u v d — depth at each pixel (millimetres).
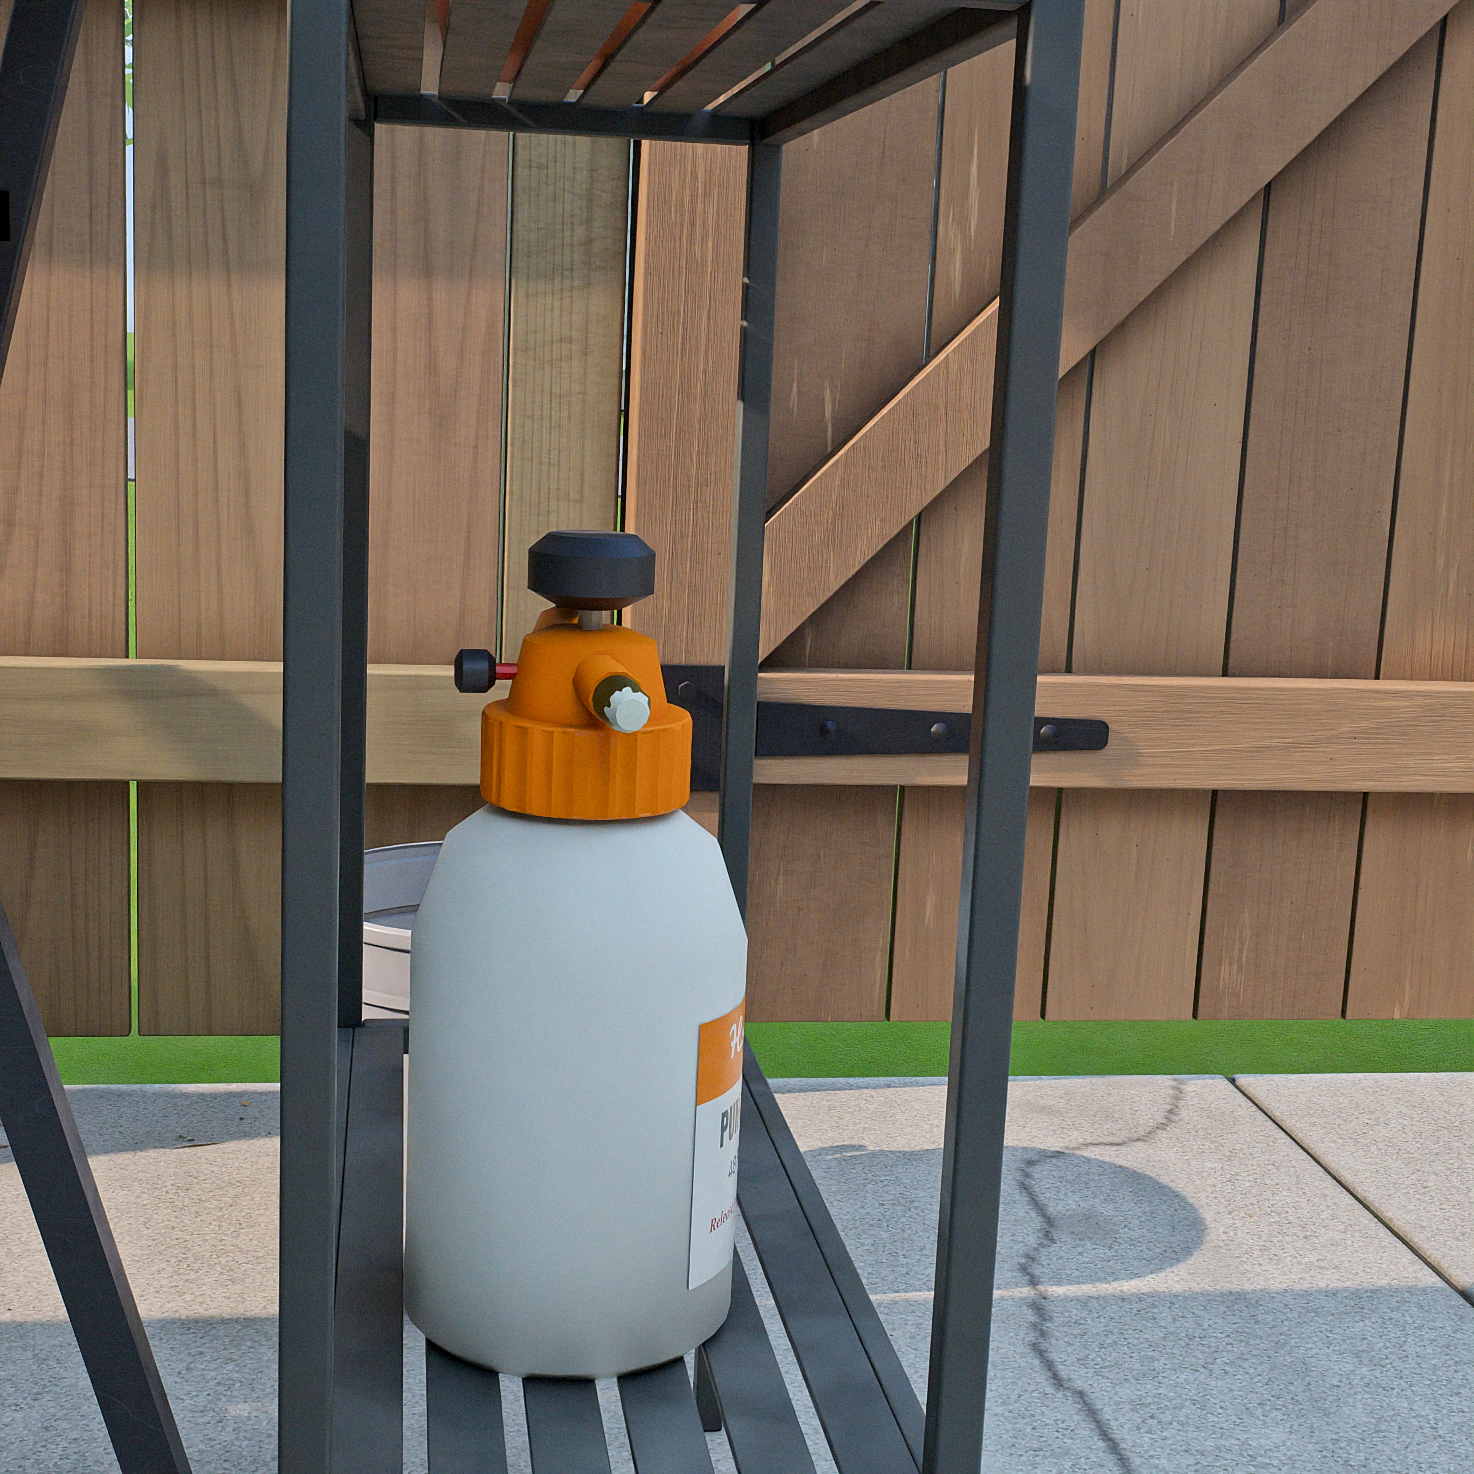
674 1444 730
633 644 764
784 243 1671
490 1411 746
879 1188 1580
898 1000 1802
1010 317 620
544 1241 755
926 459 1682
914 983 1801
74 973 1695
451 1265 770
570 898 741
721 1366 786
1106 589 1762
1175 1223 1541
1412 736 1786
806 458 1705
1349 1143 1715
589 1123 747
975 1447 685
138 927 1697
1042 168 613
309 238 586
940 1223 681
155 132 1589
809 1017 1793
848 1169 1613
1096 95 1686
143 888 1691
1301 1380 1313
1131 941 1824
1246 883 1830
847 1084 1797
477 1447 722
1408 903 1856
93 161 1586
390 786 1705
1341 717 1774
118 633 1652
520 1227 755
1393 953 1863
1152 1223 1539
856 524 1683
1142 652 1777
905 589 1737
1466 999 1882
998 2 604
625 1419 747
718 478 1659
